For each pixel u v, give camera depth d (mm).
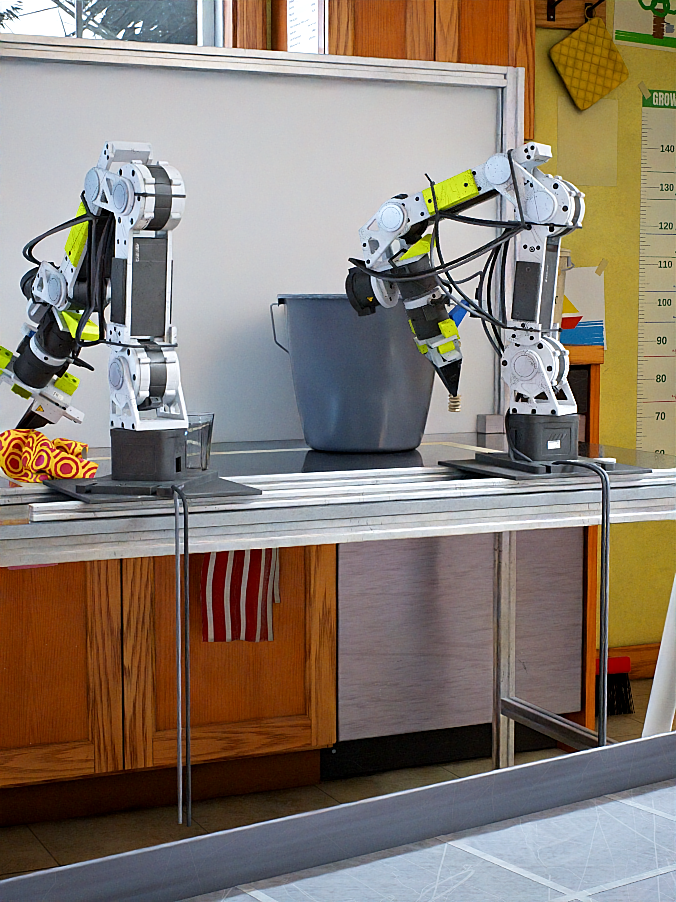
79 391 2918
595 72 4128
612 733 3835
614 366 4267
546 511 2296
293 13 3666
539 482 2289
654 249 4287
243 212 3018
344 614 3339
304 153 3059
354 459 2735
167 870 550
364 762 3504
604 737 2282
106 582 3114
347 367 2781
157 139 2938
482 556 3463
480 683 3489
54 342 2329
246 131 3007
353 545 3334
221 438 3039
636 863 589
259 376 3060
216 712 3243
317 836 585
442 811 618
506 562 3271
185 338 2993
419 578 3405
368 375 2781
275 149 3034
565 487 2308
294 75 3021
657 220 4283
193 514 2066
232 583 3155
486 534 3463
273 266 3053
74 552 2015
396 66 3079
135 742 3167
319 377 2807
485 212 3231
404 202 2438
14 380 2368
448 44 3628
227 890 562
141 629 3152
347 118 3089
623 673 3993
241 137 3004
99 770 3141
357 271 2511
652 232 4279
